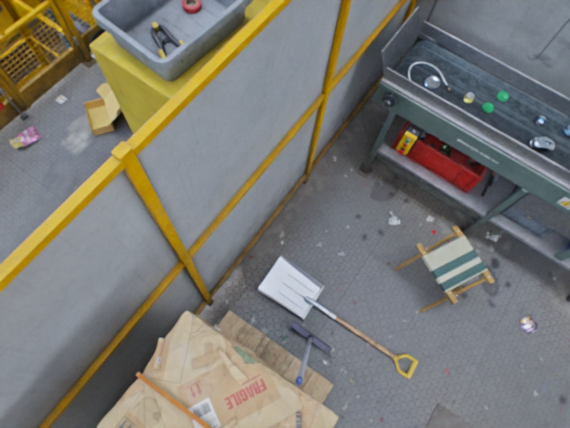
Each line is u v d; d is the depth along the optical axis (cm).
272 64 149.4
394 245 307.9
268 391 124.4
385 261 302.9
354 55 235.9
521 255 310.6
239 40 116.3
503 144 229.9
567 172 219.0
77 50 338.4
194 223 175.0
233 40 116.2
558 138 236.3
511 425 266.4
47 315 117.6
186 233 173.8
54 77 336.1
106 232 118.9
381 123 348.1
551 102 244.0
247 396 123.6
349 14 189.6
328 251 303.3
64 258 108.5
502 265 306.8
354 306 289.3
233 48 115.1
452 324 288.5
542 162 223.6
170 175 132.0
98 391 195.1
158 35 132.1
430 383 273.2
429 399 269.5
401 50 249.5
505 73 247.2
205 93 121.1
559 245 276.0
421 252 259.8
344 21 179.4
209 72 111.5
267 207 272.8
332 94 247.0
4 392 122.0
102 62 133.7
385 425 262.3
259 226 285.3
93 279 128.3
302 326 282.3
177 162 130.9
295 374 257.1
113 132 330.5
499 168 241.2
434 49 256.2
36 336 119.1
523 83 245.3
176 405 121.6
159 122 104.8
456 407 268.6
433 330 286.2
